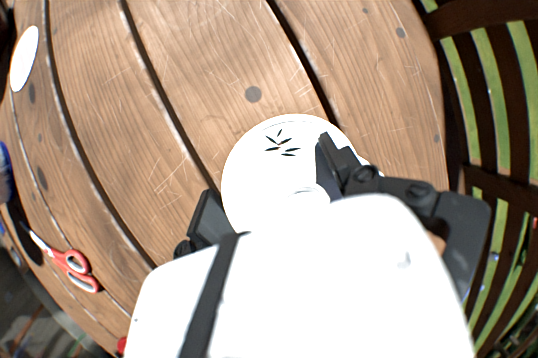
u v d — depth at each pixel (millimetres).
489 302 659
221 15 143
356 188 73
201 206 116
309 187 113
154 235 196
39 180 160
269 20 148
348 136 184
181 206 190
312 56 161
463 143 659
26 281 868
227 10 142
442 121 506
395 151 192
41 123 141
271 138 121
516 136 372
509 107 360
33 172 156
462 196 54
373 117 181
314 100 173
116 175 174
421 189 62
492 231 611
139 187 180
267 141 121
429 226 61
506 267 527
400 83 172
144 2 127
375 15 150
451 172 559
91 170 179
